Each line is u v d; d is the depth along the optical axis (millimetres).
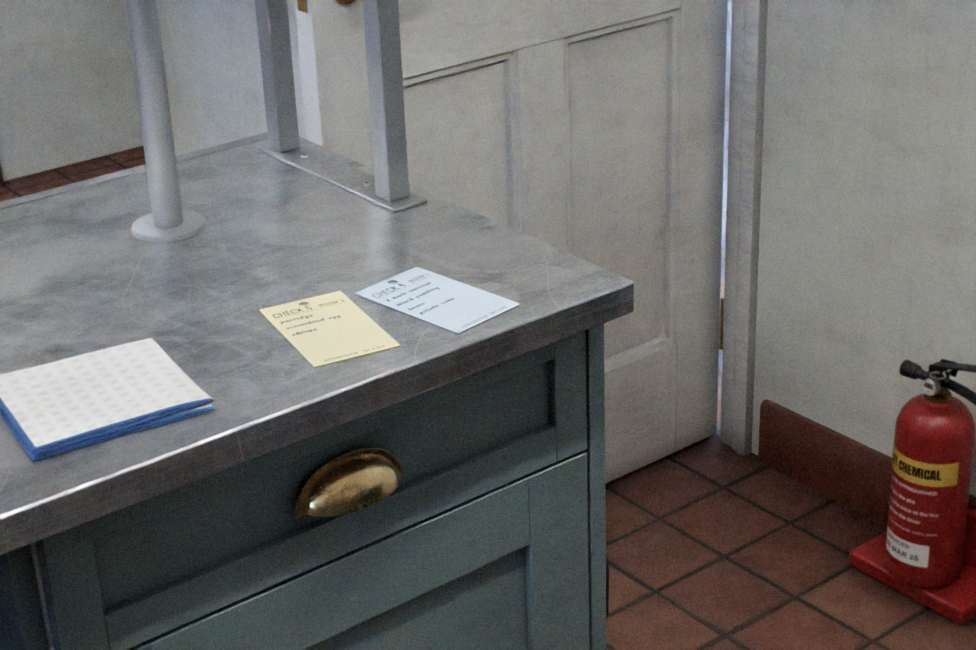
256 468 1297
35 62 4377
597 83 2587
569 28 2503
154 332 1379
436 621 1489
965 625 2495
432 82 2391
